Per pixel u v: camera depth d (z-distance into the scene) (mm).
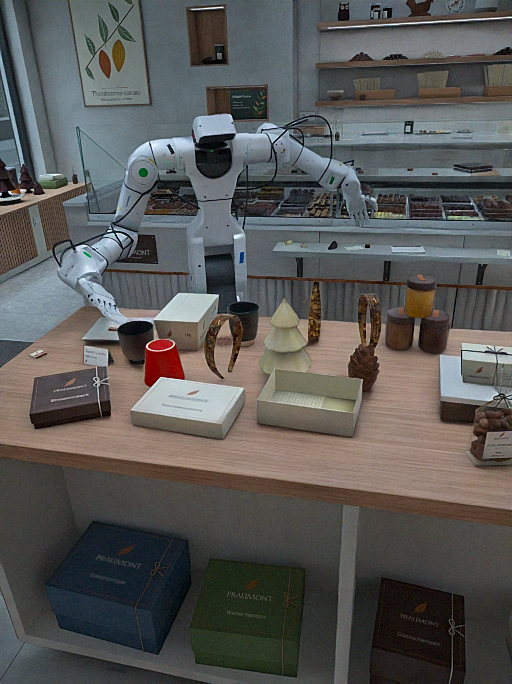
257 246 2724
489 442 936
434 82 4728
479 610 1421
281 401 1170
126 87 5318
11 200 4704
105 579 1383
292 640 1248
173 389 1166
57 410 1107
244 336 1399
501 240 2443
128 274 2968
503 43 4662
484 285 2548
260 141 1776
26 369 1352
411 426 1077
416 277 1318
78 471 1543
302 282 2757
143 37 5076
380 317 1268
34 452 1064
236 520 1483
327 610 1472
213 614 1316
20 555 1392
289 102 5041
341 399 1169
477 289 2578
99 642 1411
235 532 1504
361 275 2665
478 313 2613
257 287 2828
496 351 1099
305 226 2619
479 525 1302
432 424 1081
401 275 2619
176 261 2865
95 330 1522
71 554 1461
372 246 2555
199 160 1770
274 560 1517
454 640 1223
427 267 2573
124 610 1324
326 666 1332
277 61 4914
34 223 4781
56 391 1170
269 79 4995
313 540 1449
